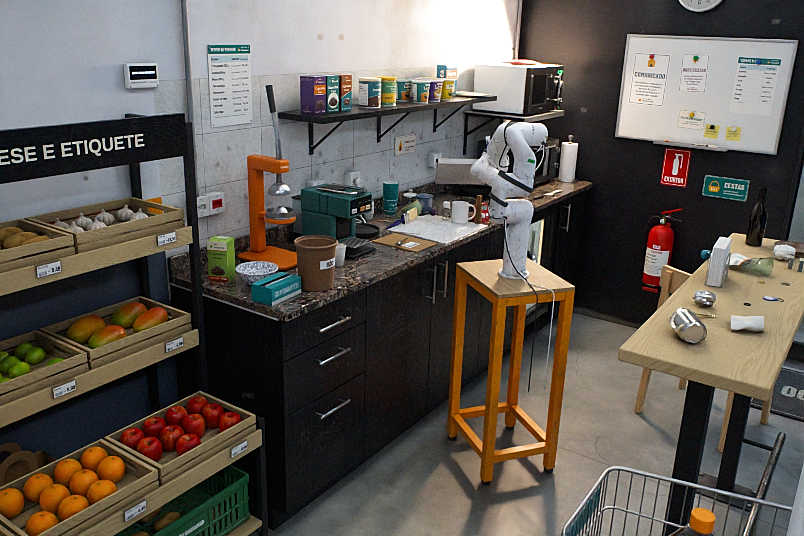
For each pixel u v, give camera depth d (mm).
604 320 4729
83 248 2028
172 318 2452
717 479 2965
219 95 2680
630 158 4379
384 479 2998
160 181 2544
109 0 2249
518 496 2918
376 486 2951
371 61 3394
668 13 4061
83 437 2495
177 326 2370
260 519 2476
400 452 3191
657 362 1762
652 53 4148
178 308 2675
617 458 3201
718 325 1973
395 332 2976
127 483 2064
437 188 4089
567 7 4376
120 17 2291
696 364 1734
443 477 3025
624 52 4249
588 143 4506
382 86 3266
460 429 3163
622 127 4348
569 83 4483
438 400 3426
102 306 2451
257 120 2869
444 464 3115
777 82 3825
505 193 2758
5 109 2055
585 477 3057
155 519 2442
